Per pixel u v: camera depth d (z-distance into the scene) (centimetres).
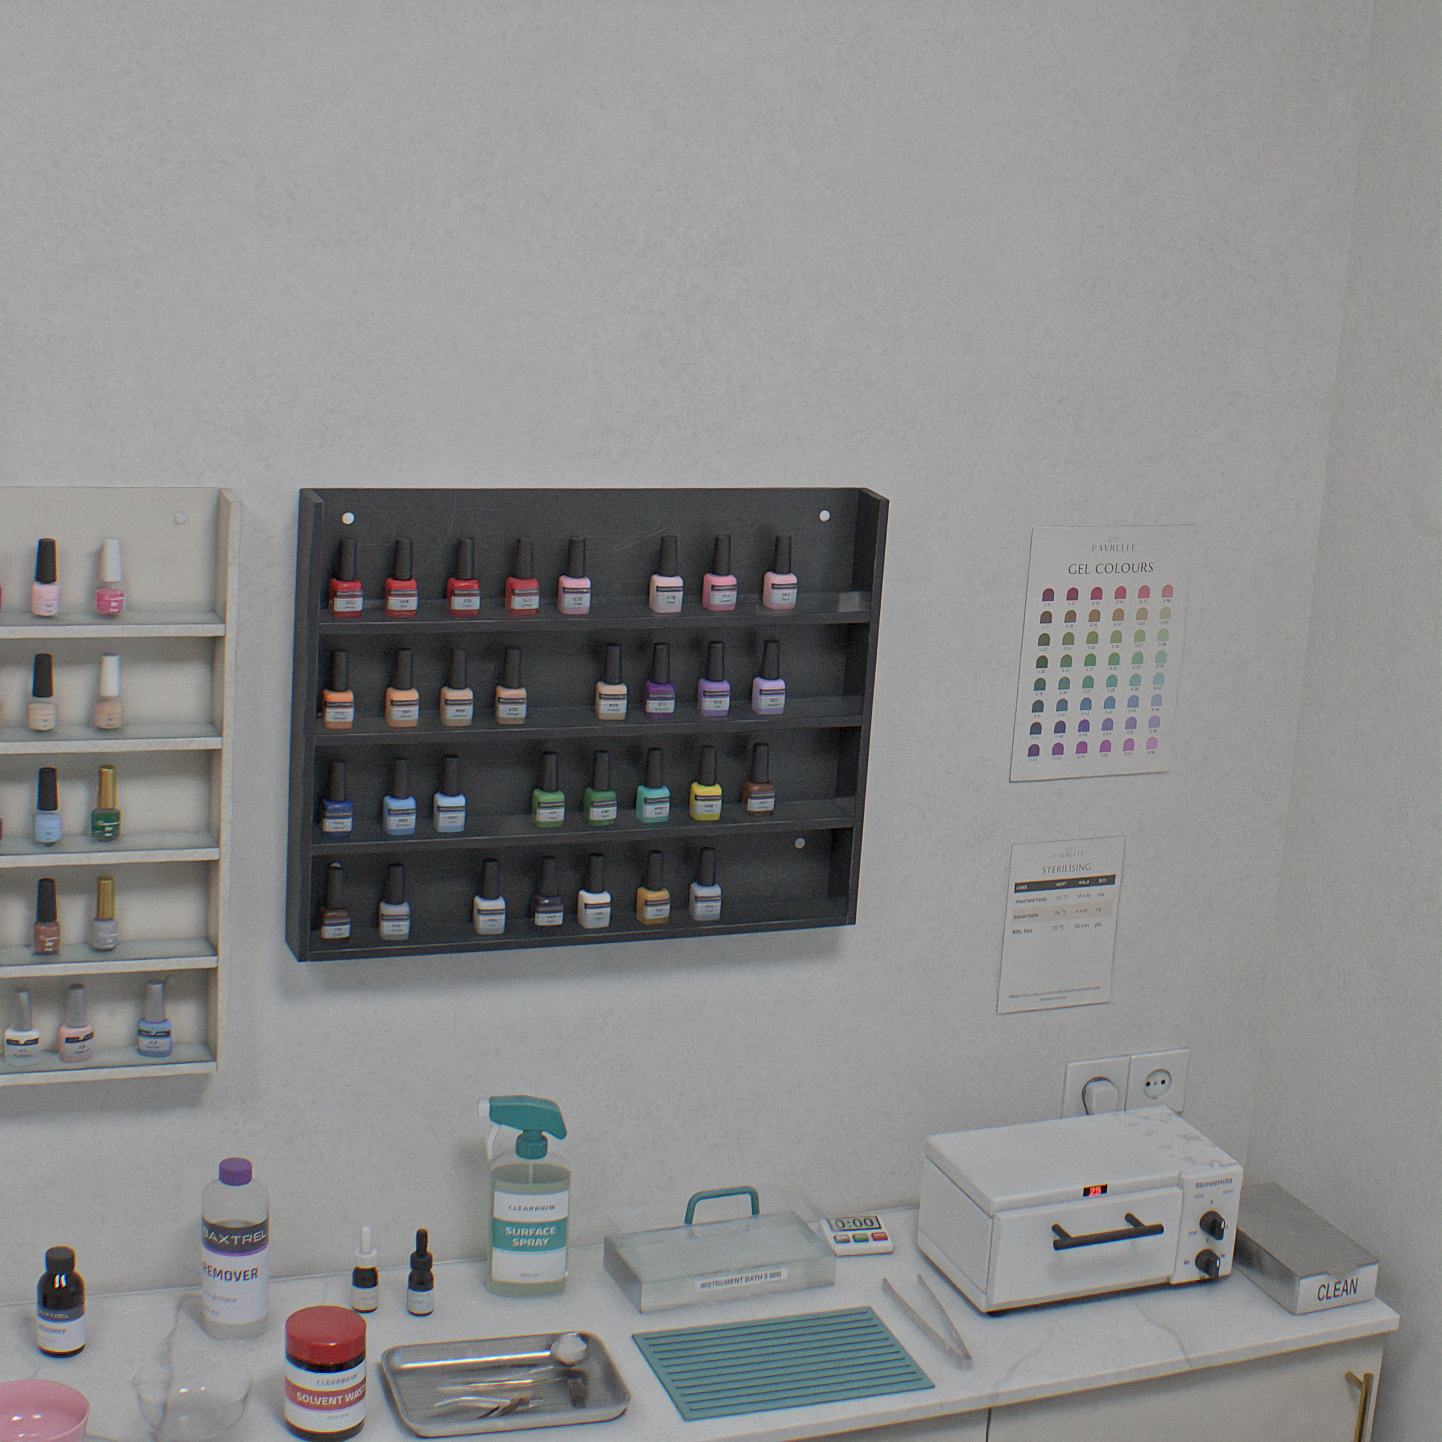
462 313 269.5
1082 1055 317.9
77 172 249.3
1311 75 312.0
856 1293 285.9
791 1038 299.2
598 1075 288.8
